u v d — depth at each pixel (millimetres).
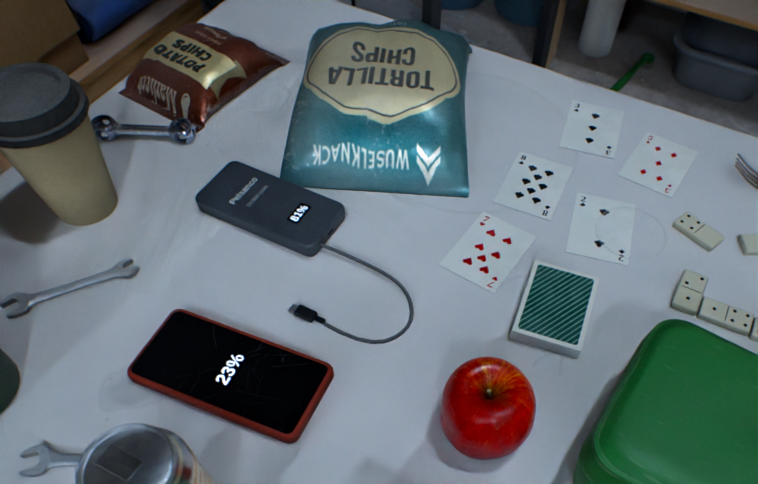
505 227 614
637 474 395
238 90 697
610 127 699
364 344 537
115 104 690
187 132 647
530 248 601
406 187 637
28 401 498
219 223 604
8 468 469
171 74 671
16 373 501
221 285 565
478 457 466
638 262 597
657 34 2115
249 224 586
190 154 653
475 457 468
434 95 619
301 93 628
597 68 2003
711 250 605
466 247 598
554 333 534
